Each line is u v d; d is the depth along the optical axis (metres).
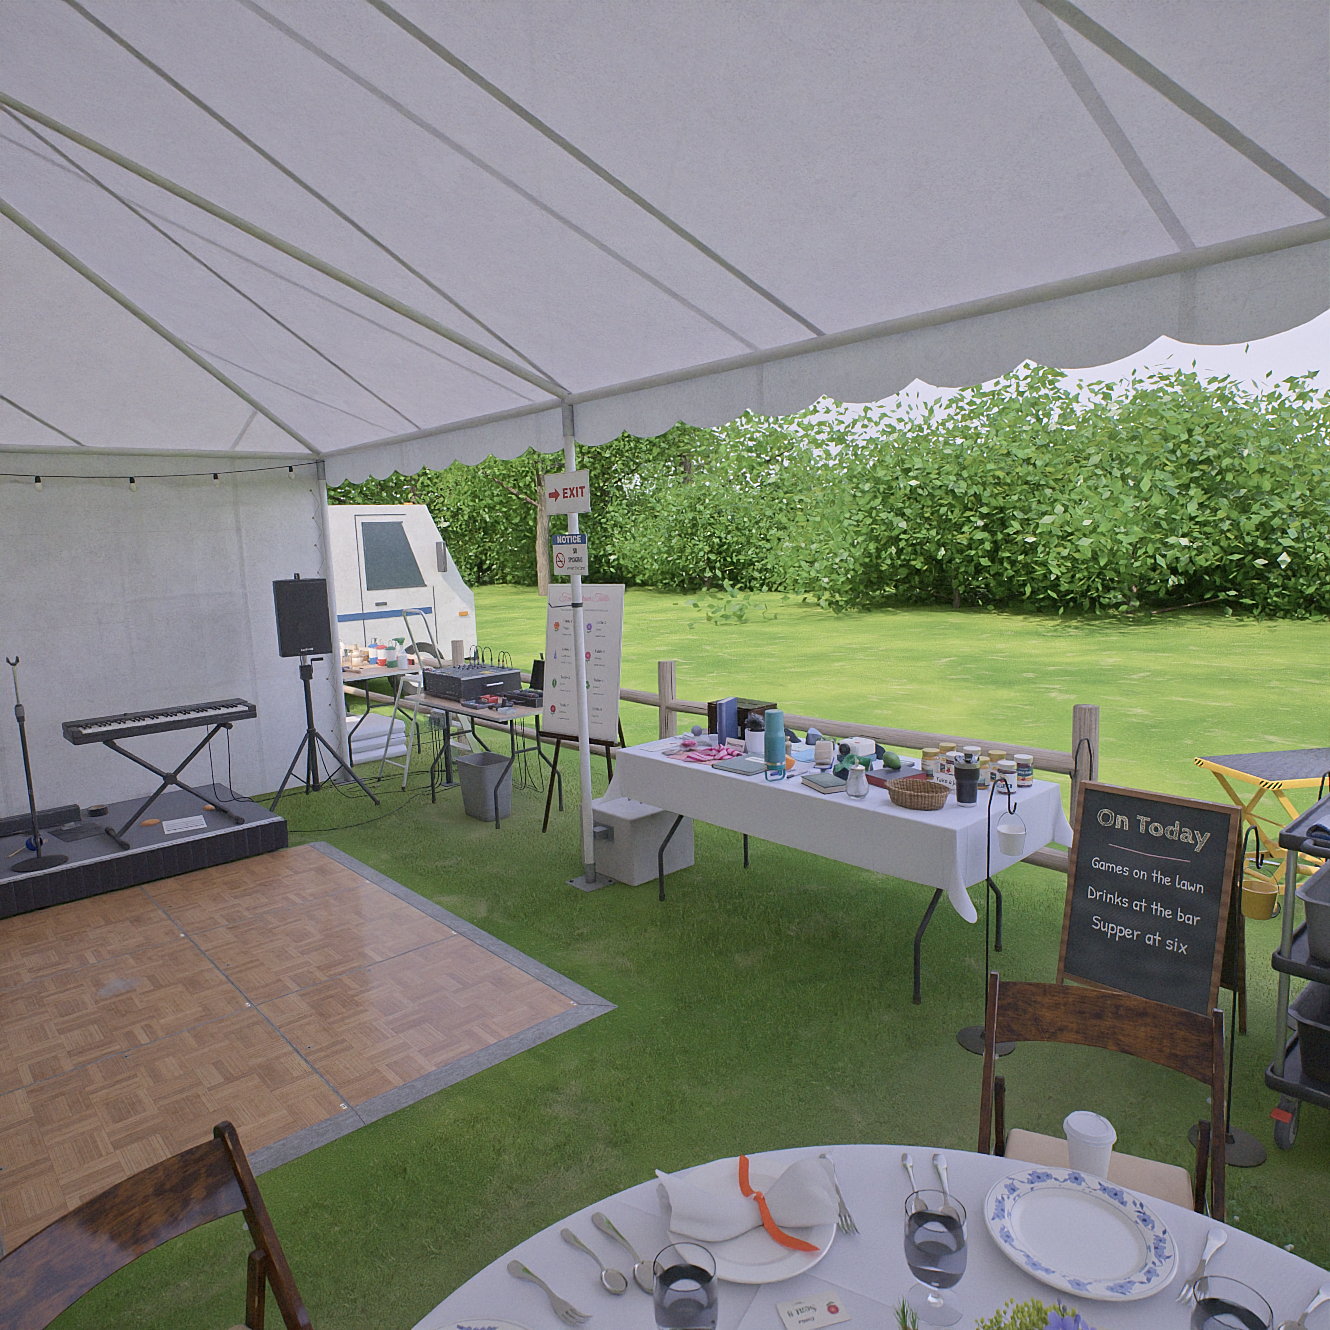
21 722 4.707
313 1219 2.469
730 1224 1.330
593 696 5.328
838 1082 2.988
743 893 4.578
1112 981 3.168
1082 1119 1.815
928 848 3.256
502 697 6.182
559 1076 3.082
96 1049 3.343
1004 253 2.624
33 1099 3.049
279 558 6.649
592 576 31.705
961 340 2.950
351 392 5.180
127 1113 2.952
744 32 2.035
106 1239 1.450
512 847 5.398
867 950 3.909
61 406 5.277
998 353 2.864
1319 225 2.181
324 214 3.279
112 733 4.959
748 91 2.207
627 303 3.412
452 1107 2.936
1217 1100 1.801
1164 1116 2.756
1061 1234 1.317
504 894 4.667
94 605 5.906
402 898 4.656
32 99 2.921
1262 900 2.582
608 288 3.329
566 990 3.643
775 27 2.005
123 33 2.538
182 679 6.284
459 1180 2.599
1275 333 2.320
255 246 3.614
